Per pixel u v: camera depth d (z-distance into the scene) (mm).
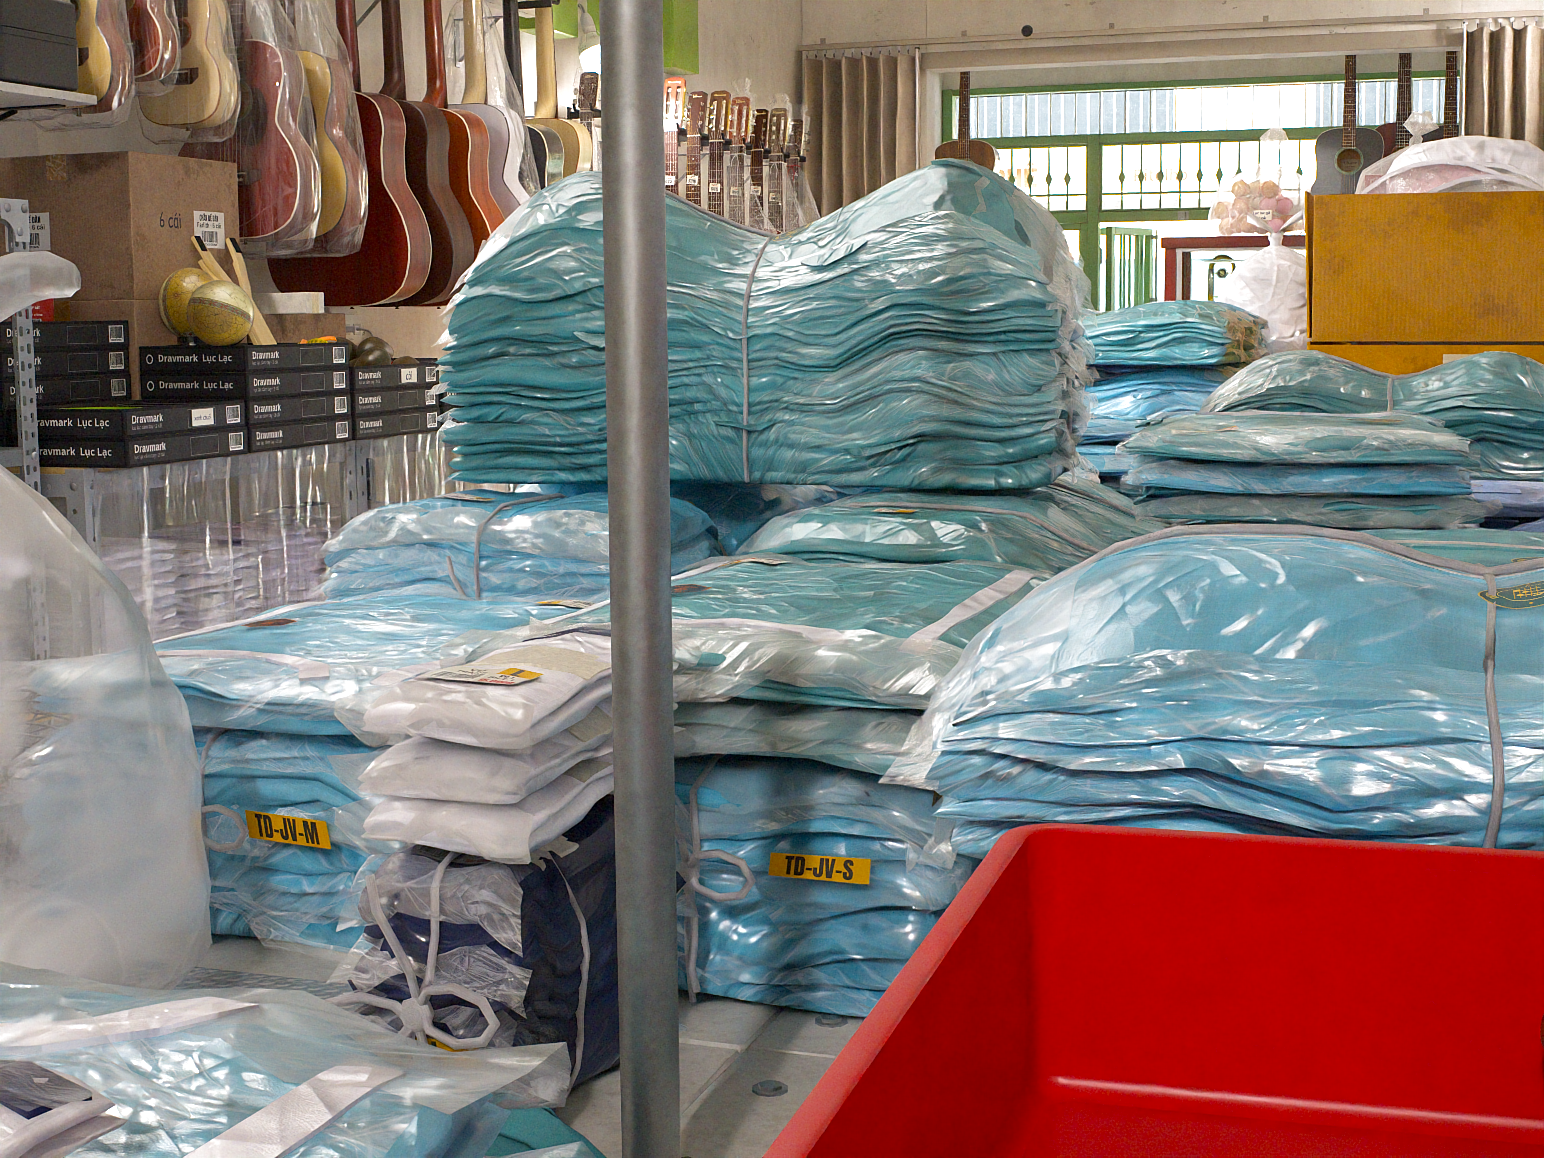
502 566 1601
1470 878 510
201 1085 454
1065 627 771
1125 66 11130
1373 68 10703
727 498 1870
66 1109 395
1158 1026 539
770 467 1707
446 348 1735
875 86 8897
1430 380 1748
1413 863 514
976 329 1628
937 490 1819
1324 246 3181
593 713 948
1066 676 748
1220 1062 535
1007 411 1635
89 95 3499
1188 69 11020
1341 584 761
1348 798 710
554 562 1592
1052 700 747
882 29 8903
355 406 4249
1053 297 1623
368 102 4674
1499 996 511
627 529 783
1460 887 511
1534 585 773
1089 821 747
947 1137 445
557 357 1719
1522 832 707
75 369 3780
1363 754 713
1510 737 705
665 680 795
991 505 1616
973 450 1648
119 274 3946
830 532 1506
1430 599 764
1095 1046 544
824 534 1504
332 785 1165
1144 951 537
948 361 1649
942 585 1279
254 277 5006
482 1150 479
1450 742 708
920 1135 417
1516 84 8047
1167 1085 539
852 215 1712
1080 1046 546
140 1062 462
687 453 1714
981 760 748
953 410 1649
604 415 1708
